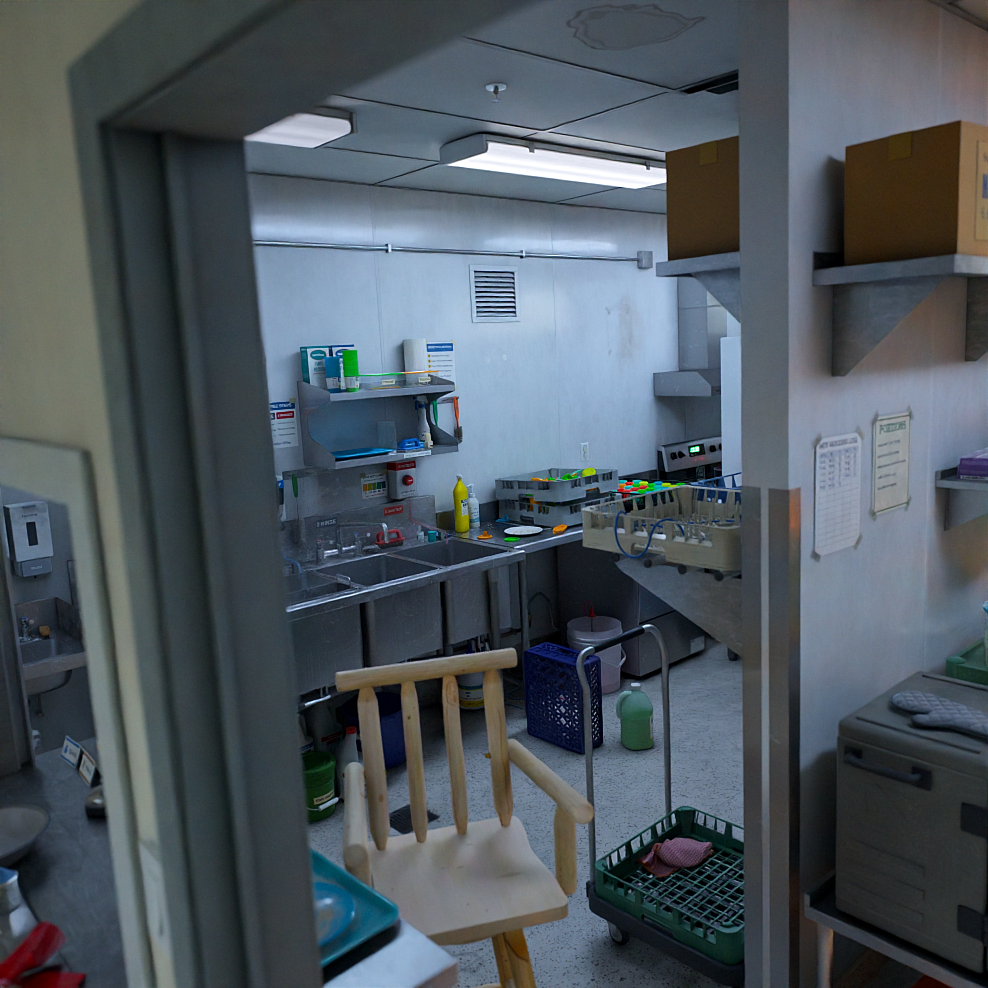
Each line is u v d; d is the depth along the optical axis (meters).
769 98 1.873
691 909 2.680
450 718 2.210
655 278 5.671
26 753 2.136
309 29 0.575
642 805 3.567
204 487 0.853
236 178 0.861
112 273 0.797
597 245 5.289
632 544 2.371
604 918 2.695
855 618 2.234
